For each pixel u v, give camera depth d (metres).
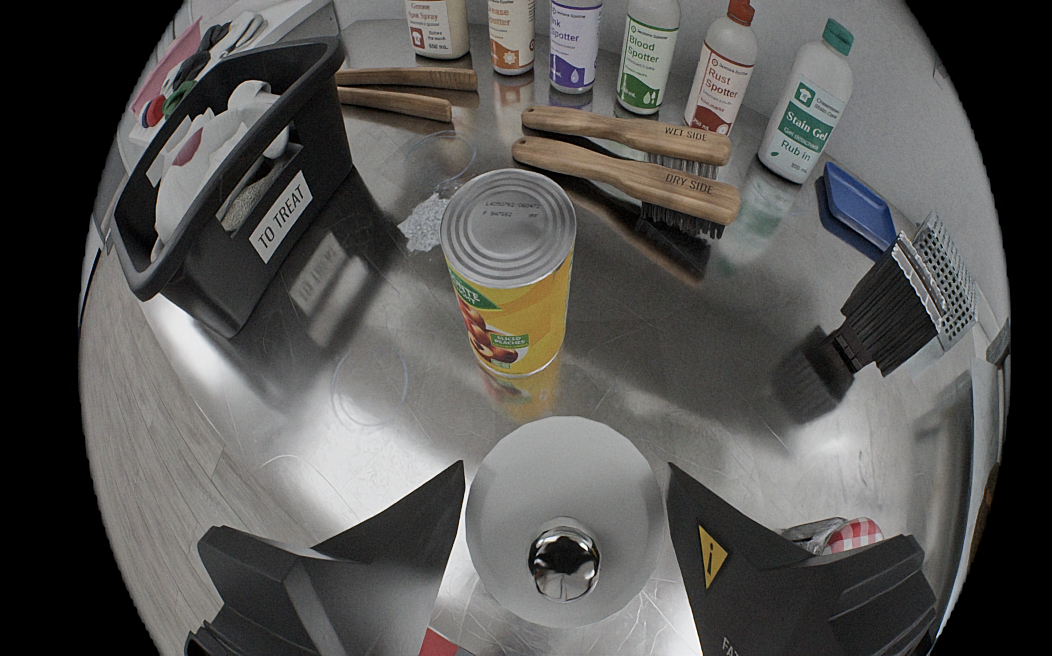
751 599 0.063
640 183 0.307
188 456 1.061
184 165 0.240
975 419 0.226
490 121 0.390
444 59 0.455
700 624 0.084
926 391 0.269
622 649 0.202
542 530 0.098
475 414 0.262
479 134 0.381
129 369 1.186
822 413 0.263
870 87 0.295
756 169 0.376
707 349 0.285
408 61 0.459
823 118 0.288
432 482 0.105
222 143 0.269
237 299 0.263
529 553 0.096
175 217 0.244
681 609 0.211
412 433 0.256
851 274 0.323
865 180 0.397
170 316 0.291
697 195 0.290
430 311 0.294
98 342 1.238
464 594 0.215
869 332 0.241
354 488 0.238
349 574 0.060
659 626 0.207
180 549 0.899
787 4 0.291
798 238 0.337
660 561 0.224
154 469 1.008
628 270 0.312
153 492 0.965
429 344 0.283
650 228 0.331
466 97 0.412
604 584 0.113
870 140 0.349
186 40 0.458
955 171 0.251
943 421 0.254
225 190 0.198
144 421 1.088
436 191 0.346
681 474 0.109
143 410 1.109
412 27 0.422
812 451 0.251
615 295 0.302
